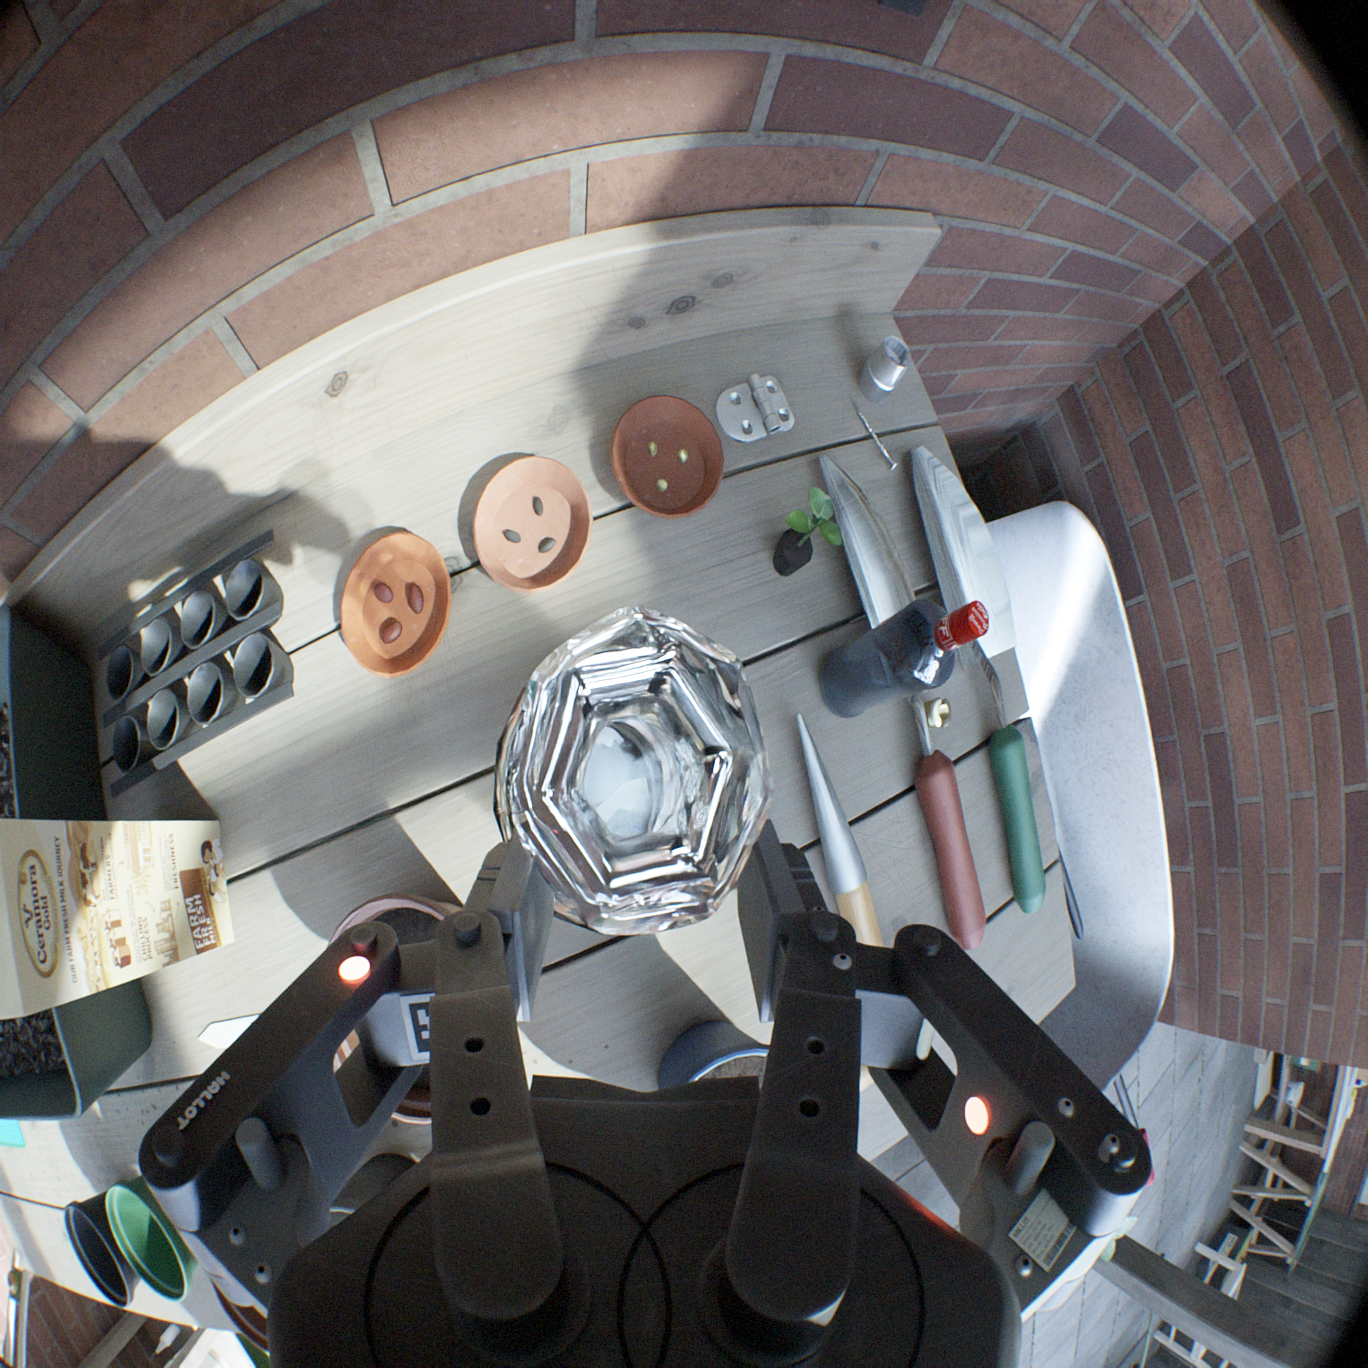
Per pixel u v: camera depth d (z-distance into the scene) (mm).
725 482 391
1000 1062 62
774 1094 58
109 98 71
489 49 164
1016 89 211
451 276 279
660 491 380
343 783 340
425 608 354
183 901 266
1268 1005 476
